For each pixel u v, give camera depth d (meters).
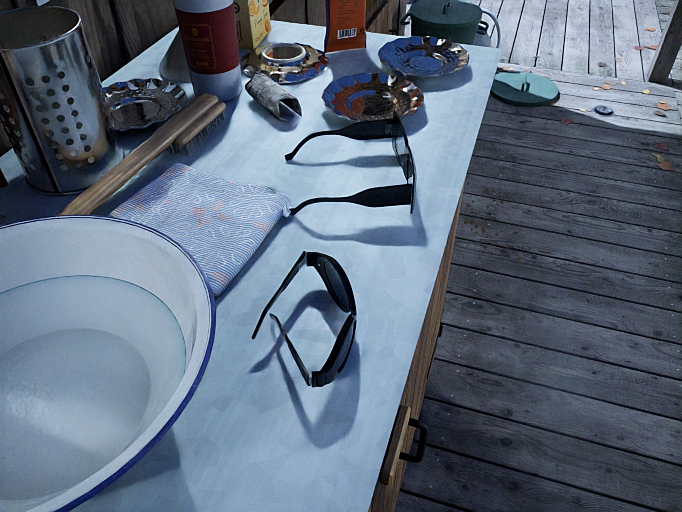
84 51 0.621
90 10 0.860
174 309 0.477
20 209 0.668
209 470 0.434
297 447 0.448
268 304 0.515
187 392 0.367
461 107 0.839
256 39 0.992
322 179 0.709
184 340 0.458
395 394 0.483
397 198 0.634
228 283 0.569
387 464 0.666
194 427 0.461
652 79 2.943
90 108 0.647
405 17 2.792
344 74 0.918
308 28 1.057
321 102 0.851
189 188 0.673
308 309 0.553
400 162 0.722
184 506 0.414
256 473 0.432
